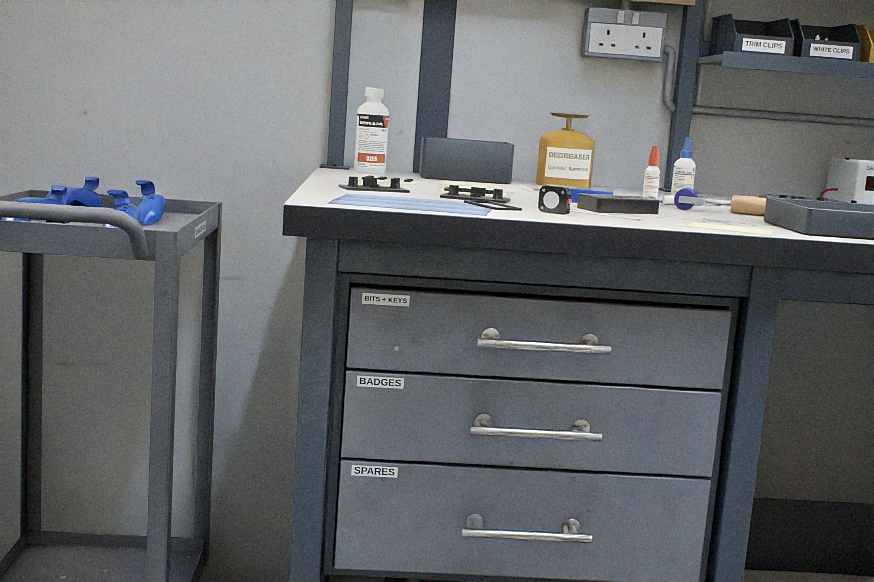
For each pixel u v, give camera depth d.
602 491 1.430
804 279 1.394
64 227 1.530
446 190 1.647
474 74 2.014
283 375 2.095
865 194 1.910
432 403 1.397
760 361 1.405
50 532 2.064
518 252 1.369
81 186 2.013
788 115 2.030
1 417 2.081
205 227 1.810
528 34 2.006
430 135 2.026
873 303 1.405
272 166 2.024
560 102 2.031
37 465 2.044
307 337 1.369
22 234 1.528
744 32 1.982
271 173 2.027
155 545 1.616
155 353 1.565
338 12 1.946
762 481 2.185
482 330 1.383
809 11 2.025
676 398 1.412
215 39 1.979
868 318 2.136
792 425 2.167
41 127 1.990
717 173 2.070
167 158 2.012
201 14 1.970
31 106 1.983
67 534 2.067
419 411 1.397
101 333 2.063
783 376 2.148
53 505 2.117
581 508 1.432
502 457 1.414
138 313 2.060
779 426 2.166
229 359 2.084
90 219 1.459
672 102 2.016
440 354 1.386
